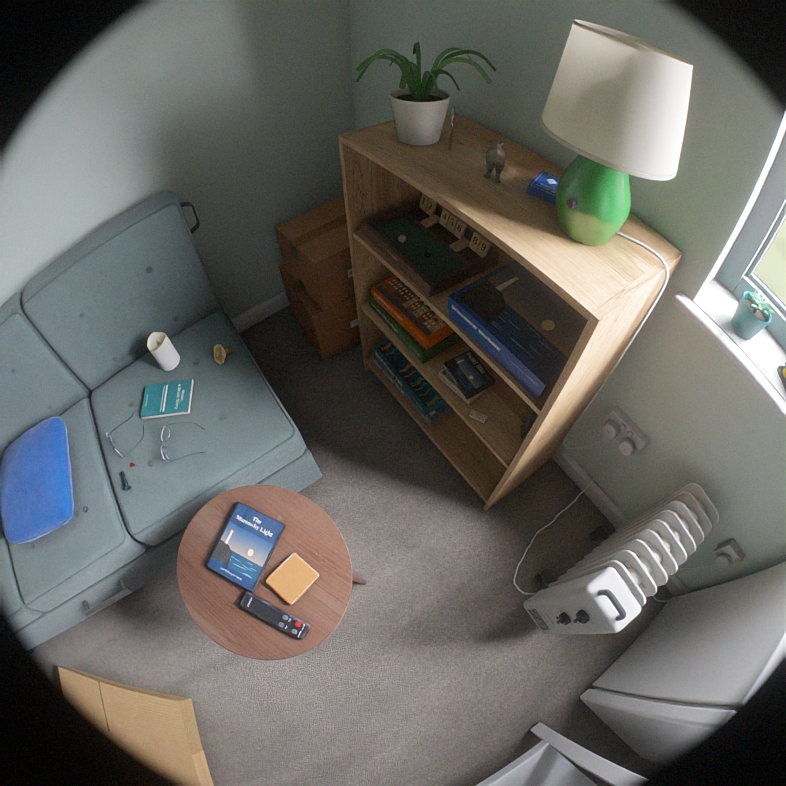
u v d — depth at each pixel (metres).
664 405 0.976
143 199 1.138
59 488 0.921
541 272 0.645
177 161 1.126
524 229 0.702
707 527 0.831
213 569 0.865
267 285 1.827
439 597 1.303
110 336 1.175
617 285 0.634
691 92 0.475
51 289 0.895
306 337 1.881
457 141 0.892
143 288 1.157
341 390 1.736
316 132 1.393
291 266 1.583
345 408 1.692
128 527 0.989
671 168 0.477
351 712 1.065
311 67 1.150
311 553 0.916
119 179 1.016
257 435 1.155
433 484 1.527
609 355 0.857
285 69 1.101
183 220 1.105
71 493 0.963
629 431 1.105
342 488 1.514
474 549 1.395
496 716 1.051
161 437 1.096
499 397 1.254
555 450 1.493
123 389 1.227
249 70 1.026
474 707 1.076
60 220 0.942
